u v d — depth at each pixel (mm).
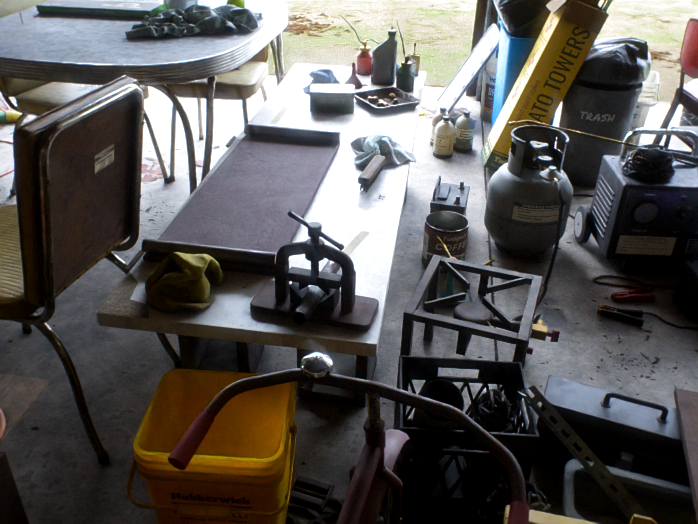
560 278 2468
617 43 2917
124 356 2038
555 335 1803
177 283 1460
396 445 1299
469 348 2109
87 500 1590
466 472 1527
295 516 1554
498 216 2507
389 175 2116
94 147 1477
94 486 1625
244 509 1310
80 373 1968
